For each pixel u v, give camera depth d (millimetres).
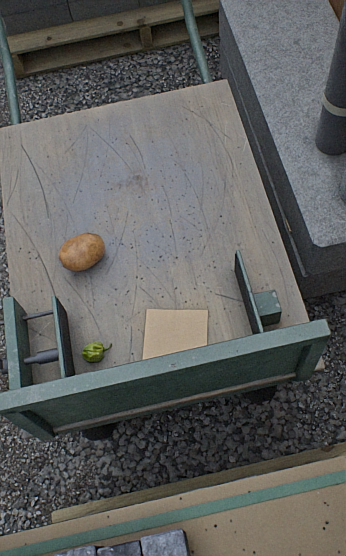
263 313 1101
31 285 1234
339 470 843
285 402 1500
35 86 2076
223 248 1239
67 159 1380
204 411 1502
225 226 1263
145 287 1211
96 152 1382
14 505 1438
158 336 1157
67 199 1328
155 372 889
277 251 1226
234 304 1179
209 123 1396
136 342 1158
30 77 2099
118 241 1266
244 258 1224
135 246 1257
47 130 1425
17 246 1281
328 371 1523
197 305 1184
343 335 1570
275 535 811
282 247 1229
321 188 1369
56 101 2029
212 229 1262
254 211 1275
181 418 1502
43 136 1417
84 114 1439
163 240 1259
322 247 1309
